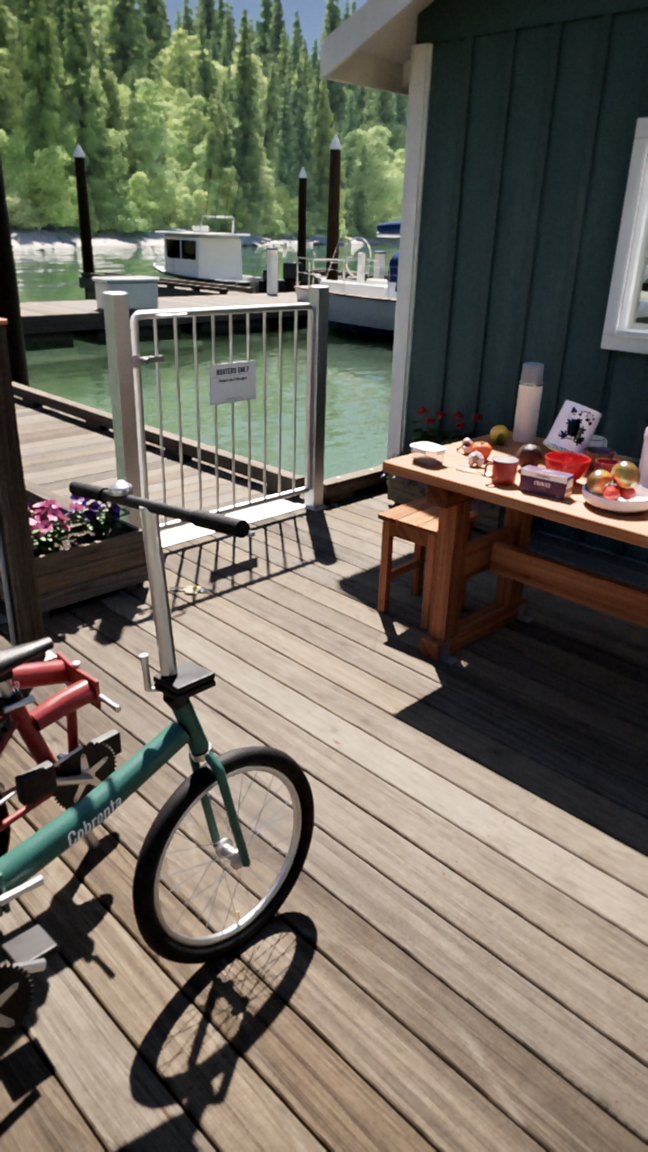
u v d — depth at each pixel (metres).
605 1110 1.520
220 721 2.665
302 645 3.170
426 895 1.992
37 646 1.772
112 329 3.472
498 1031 1.657
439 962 1.810
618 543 4.155
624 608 2.776
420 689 2.890
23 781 1.728
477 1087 1.550
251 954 1.813
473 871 2.071
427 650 3.092
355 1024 1.661
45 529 3.181
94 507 3.345
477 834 2.200
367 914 1.931
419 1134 1.475
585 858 2.128
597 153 3.734
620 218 3.737
